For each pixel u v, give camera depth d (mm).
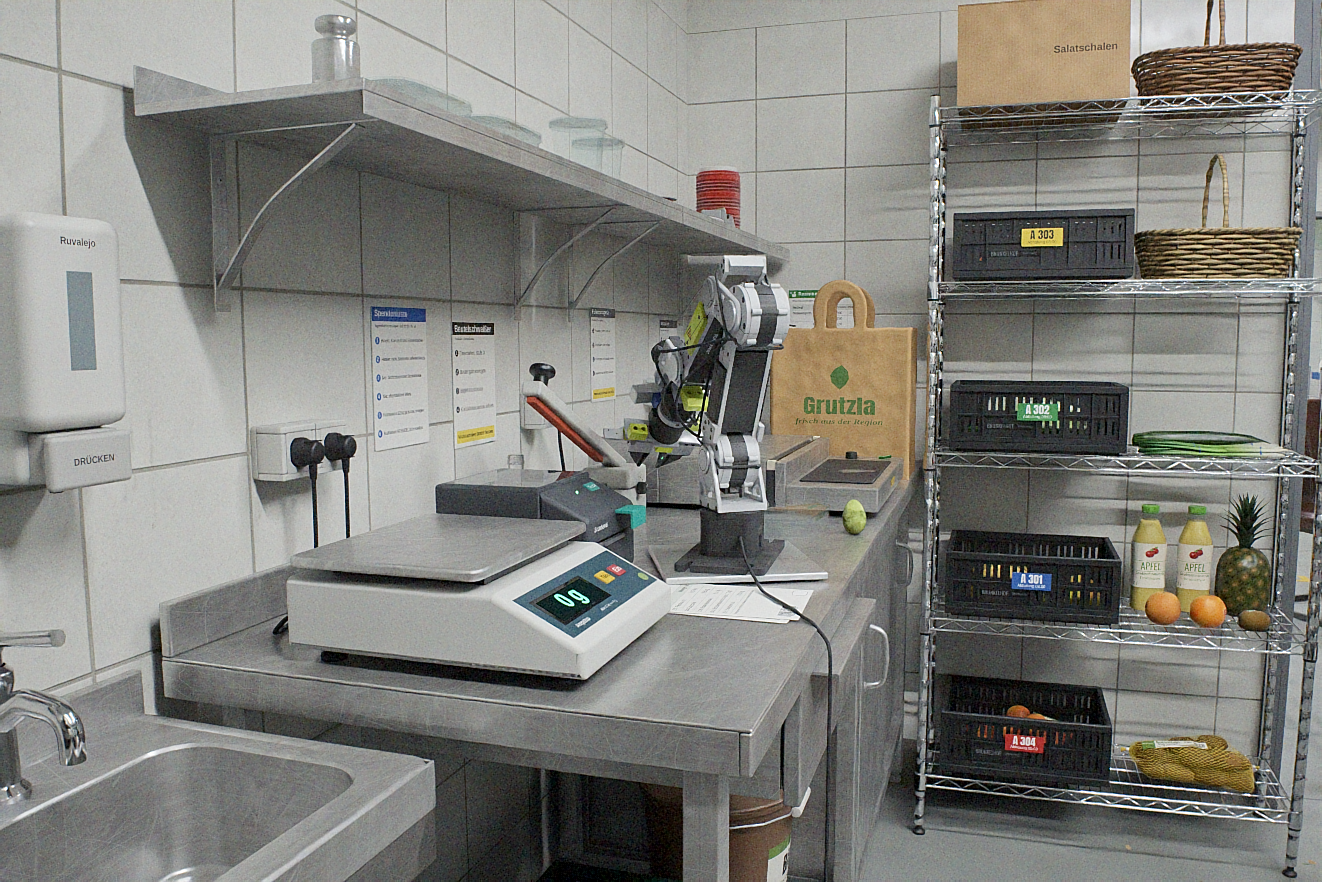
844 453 2481
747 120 2857
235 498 1218
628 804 2061
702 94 2889
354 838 819
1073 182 2614
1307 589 4938
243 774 958
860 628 1369
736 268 1423
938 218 2382
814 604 1300
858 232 2795
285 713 1037
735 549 1472
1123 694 2701
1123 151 2569
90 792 875
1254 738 2609
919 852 2448
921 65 2699
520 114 1909
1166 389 2595
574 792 2021
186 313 1133
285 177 1285
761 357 1433
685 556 1483
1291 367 2454
